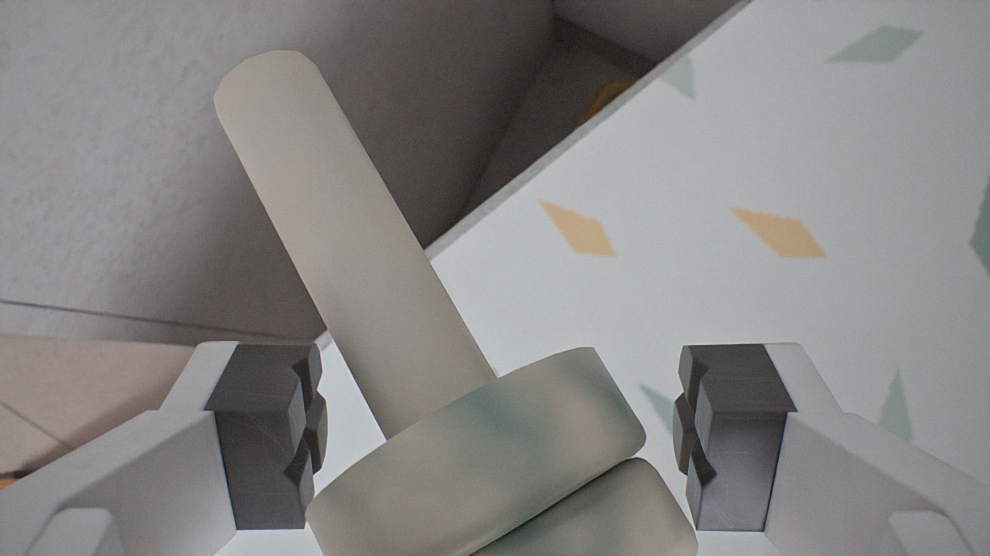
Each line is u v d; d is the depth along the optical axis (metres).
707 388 0.097
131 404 1.267
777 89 0.334
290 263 0.746
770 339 0.323
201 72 0.485
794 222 0.327
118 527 0.084
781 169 0.330
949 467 0.082
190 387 0.096
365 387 0.104
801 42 0.335
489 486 0.083
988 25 0.327
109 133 0.437
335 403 0.339
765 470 0.096
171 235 0.542
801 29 0.335
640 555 0.095
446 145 1.006
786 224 0.327
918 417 0.313
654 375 0.326
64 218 0.437
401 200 0.951
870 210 0.324
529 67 1.190
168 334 0.605
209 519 0.096
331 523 0.091
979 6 0.329
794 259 0.325
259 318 0.742
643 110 0.339
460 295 0.338
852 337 0.319
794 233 0.326
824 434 0.088
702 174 0.333
